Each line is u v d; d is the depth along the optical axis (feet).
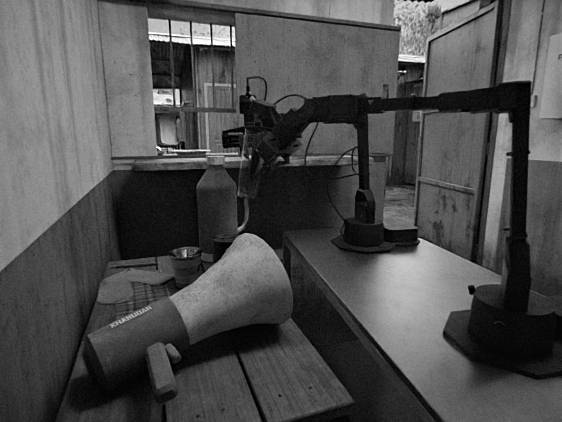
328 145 6.513
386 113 6.801
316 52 6.113
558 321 2.076
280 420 1.638
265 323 2.307
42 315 1.792
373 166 7.007
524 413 1.573
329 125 6.447
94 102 4.079
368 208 3.792
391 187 25.972
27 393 1.530
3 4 1.593
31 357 1.605
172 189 5.796
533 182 7.648
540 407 1.607
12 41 1.670
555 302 2.231
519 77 7.783
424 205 11.622
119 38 5.160
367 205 3.786
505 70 8.075
